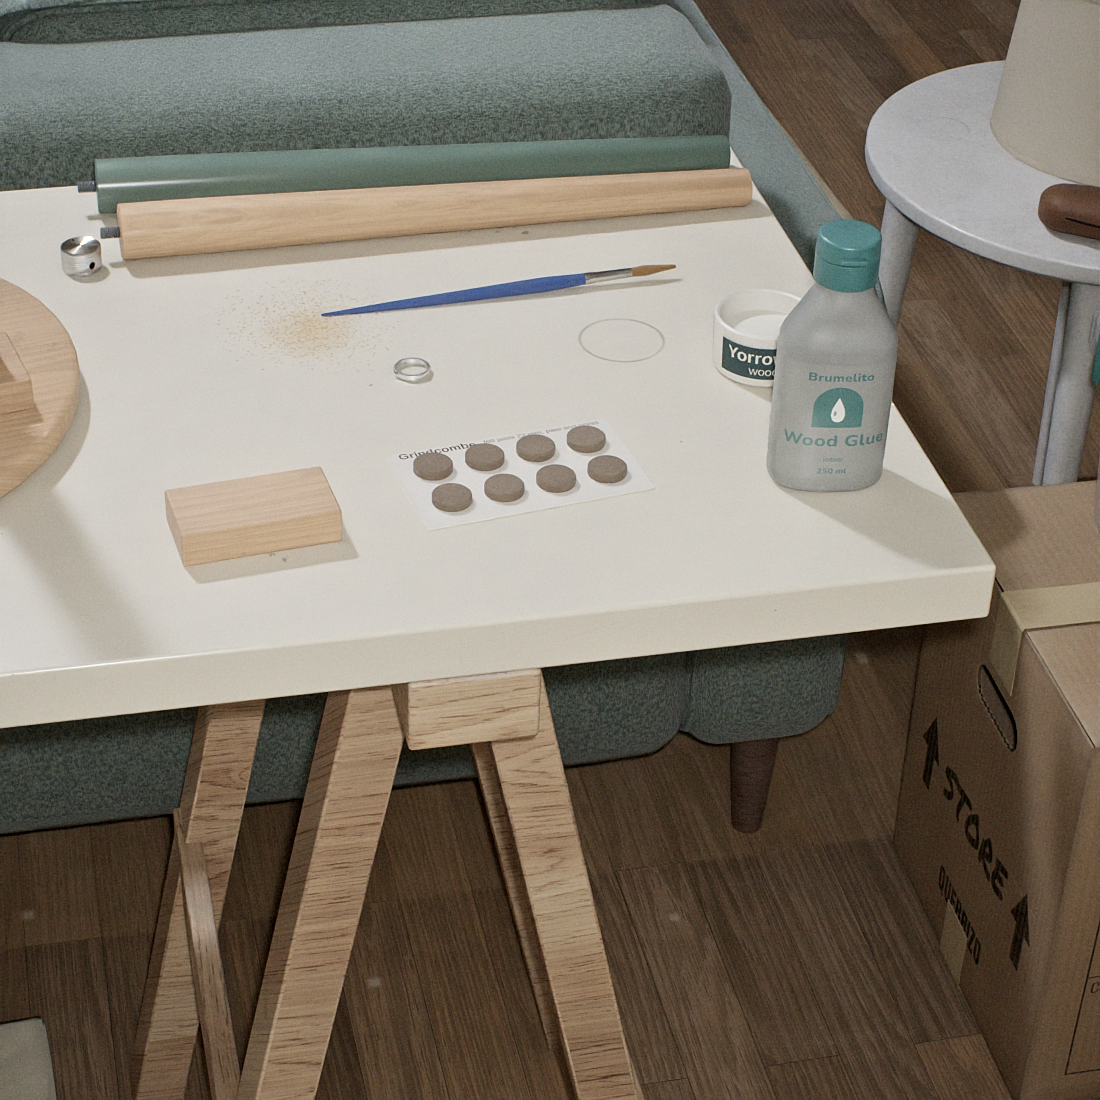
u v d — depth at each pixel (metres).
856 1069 2.011
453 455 1.360
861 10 3.827
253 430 1.376
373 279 1.522
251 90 1.691
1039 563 1.939
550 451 1.357
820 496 1.340
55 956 2.088
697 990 2.080
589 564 1.281
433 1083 1.985
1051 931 1.868
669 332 1.480
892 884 2.195
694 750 2.339
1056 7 2.191
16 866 2.177
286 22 1.776
